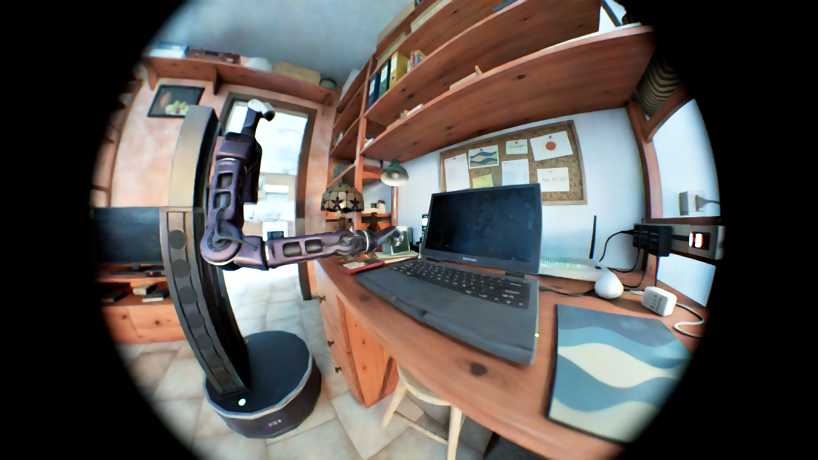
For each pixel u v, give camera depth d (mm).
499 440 150
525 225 283
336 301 375
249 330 691
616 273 191
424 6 399
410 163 931
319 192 1440
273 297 1239
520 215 296
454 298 212
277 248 237
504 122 441
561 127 331
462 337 134
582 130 282
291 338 552
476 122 475
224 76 517
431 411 394
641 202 166
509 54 308
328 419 314
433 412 389
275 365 367
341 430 279
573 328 106
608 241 253
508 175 505
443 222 446
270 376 309
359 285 299
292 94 1067
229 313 343
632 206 190
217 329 224
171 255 147
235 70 528
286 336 555
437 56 383
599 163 260
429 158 814
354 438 255
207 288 234
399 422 345
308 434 224
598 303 129
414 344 140
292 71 854
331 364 635
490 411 56
